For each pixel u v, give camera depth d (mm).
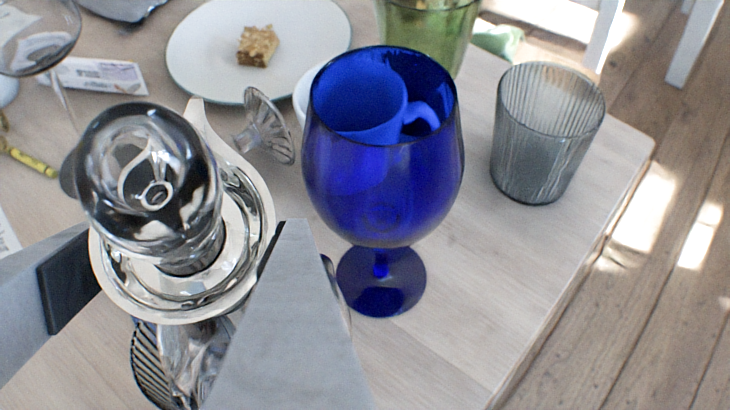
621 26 1845
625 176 504
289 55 597
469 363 406
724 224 1360
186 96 575
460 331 421
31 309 101
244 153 527
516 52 1057
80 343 417
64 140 544
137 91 571
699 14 1455
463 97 565
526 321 424
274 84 567
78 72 561
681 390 1113
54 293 107
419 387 397
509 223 477
